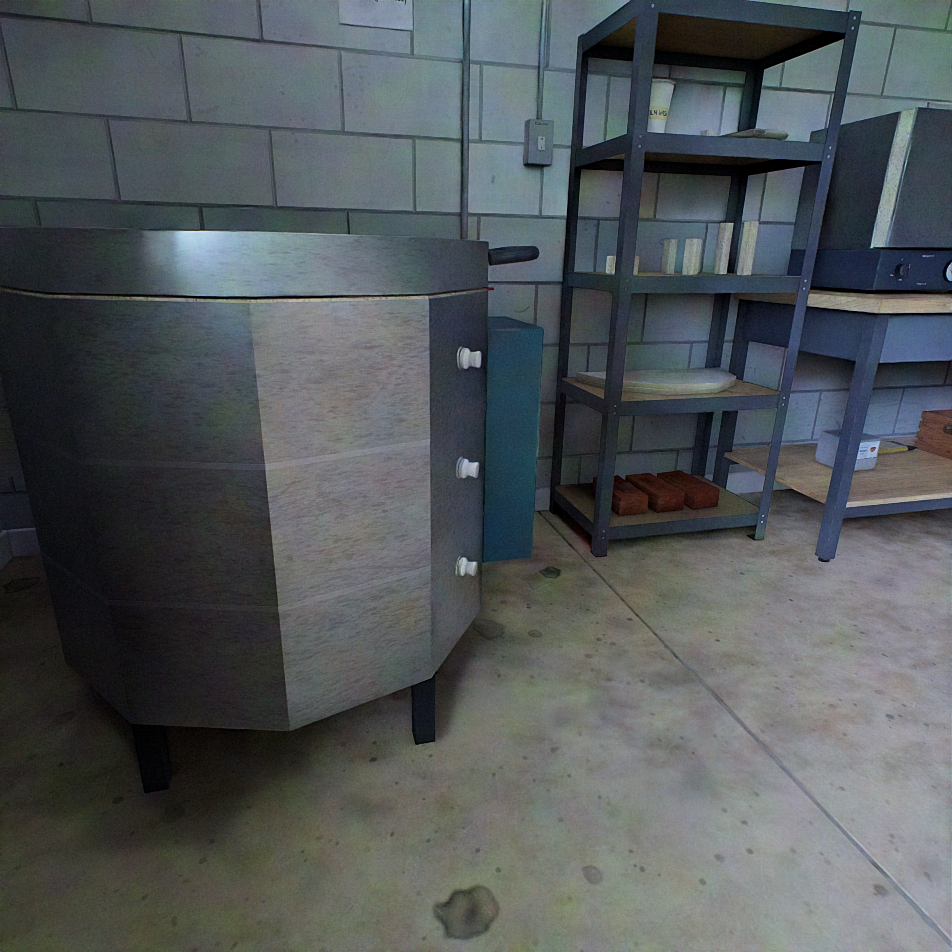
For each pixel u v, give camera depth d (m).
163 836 1.059
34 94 1.655
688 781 1.185
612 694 1.413
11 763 1.204
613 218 2.141
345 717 1.331
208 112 1.759
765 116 2.159
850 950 0.905
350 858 1.024
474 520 1.239
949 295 1.954
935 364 2.682
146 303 0.799
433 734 1.261
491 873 1.003
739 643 1.608
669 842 1.062
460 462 1.114
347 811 1.109
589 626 1.670
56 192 1.731
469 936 0.912
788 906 0.963
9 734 1.275
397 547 1.016
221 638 0.955
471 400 1.137
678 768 1.214
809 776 1.202
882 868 1.028
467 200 1.971
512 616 1.710
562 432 2.325
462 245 1.012
